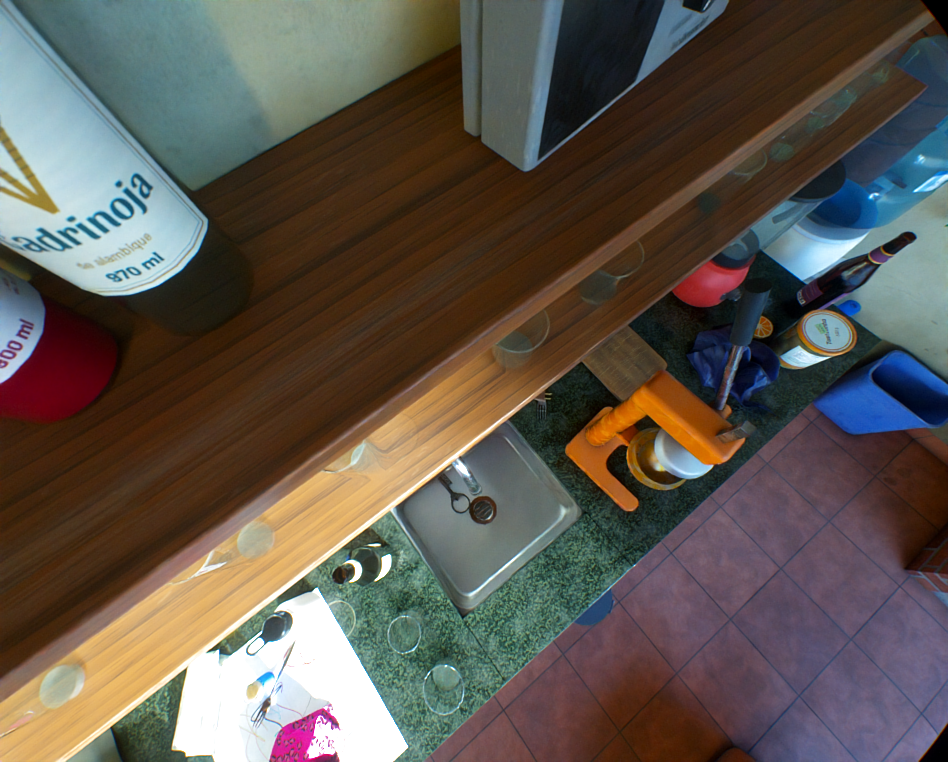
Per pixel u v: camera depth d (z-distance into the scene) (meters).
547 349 0.587
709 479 0.952
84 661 0.481
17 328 0.194
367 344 0.249
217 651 0.871
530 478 1.156
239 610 0.491
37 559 0.215
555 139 0.273
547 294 0.264
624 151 0.291
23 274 0.275
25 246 0.168
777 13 0.331
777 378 1.026
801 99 0.299
